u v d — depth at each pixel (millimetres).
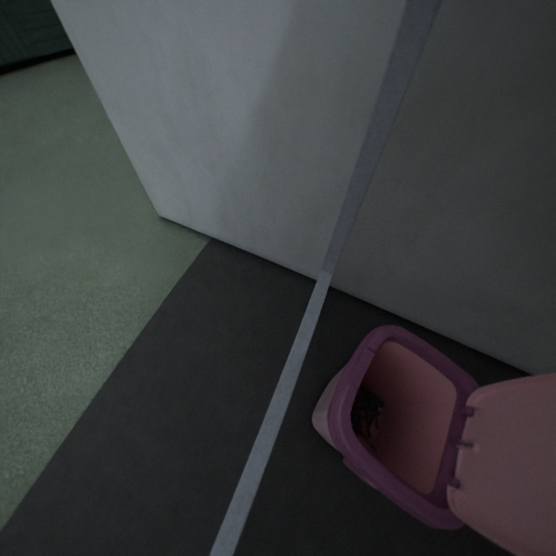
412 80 263
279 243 668
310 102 340
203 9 293
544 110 224
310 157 416
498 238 362
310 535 406
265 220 616
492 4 187
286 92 342
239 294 702
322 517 423
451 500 212
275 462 474
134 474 441
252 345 618
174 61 371
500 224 343
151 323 633
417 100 277
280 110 369
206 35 319
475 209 346
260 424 514
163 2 303
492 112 249
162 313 652
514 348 544
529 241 339
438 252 444
